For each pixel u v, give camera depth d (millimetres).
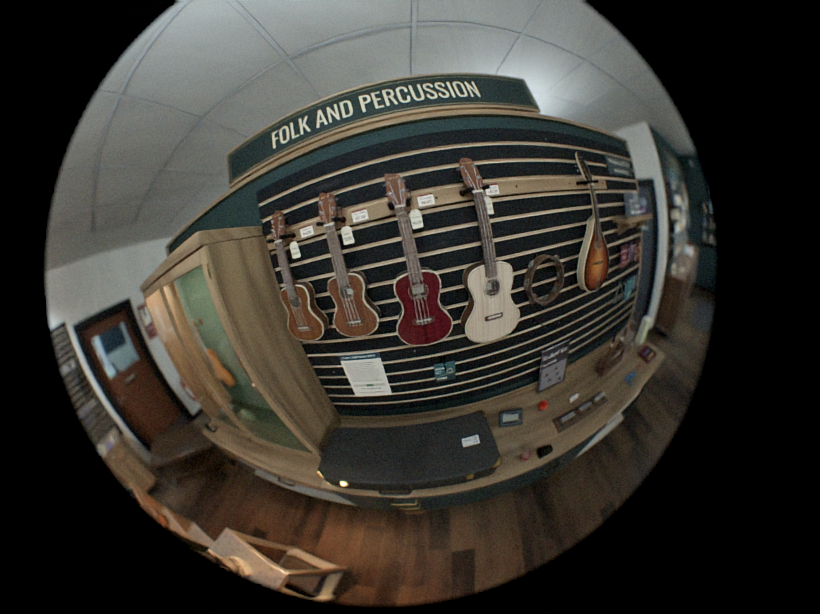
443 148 606
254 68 423
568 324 695
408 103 617
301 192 689
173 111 330
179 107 341
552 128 493
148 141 343
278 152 723
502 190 582
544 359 724
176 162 708
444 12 263
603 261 494
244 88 521
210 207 746
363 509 686
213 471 720
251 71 432
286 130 693
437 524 459
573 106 739
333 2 194
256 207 743
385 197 663
